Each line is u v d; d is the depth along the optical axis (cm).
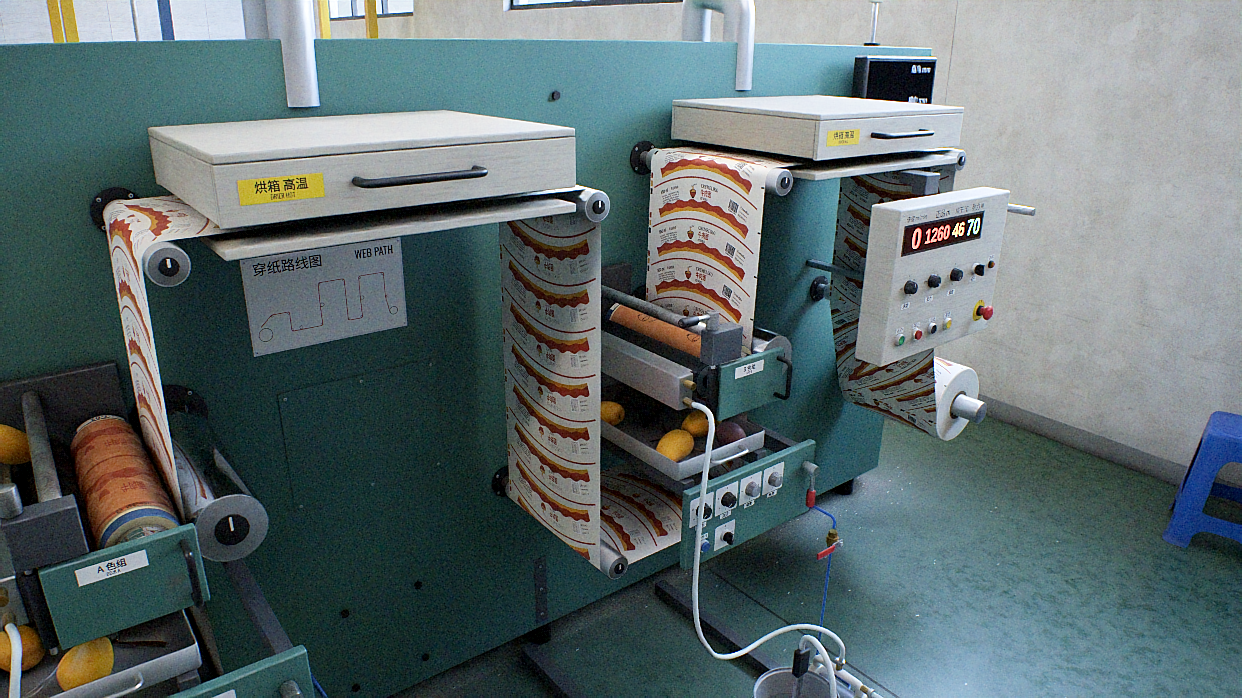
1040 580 284.4
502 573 233.0
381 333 189.1
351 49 166.6
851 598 275.4
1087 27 337.3
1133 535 310.7
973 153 390.5
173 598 117.8
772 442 210.7
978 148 388.0
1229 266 314.2
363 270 181.9
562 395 185.1
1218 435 290.4
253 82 156.9
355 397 189.2
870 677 240.2
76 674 114.0
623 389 228.6
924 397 266.7
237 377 171.4
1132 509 328.7
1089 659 246.2
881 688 236.0
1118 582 282.7
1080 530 314.3
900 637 256.8
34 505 106.2
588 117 207.0
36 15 919.4
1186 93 313.4
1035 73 358.9
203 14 1028.4
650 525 209.5
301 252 172.3
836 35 437.2
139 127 147.1
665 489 226.6
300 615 196.6
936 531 314.0
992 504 332.7
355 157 120.8
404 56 173.8
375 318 187.0
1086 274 360.1
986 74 376.9
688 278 211.7
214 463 136.1
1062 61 348.6
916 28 399.7
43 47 134.4
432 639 224.1
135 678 117.4
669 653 249.8
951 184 234.3
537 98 196.6
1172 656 246.6
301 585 194.5
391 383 193.9
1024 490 343.4
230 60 153.3
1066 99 350.8
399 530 207.4
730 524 191.6
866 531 313.9
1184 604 270.6
